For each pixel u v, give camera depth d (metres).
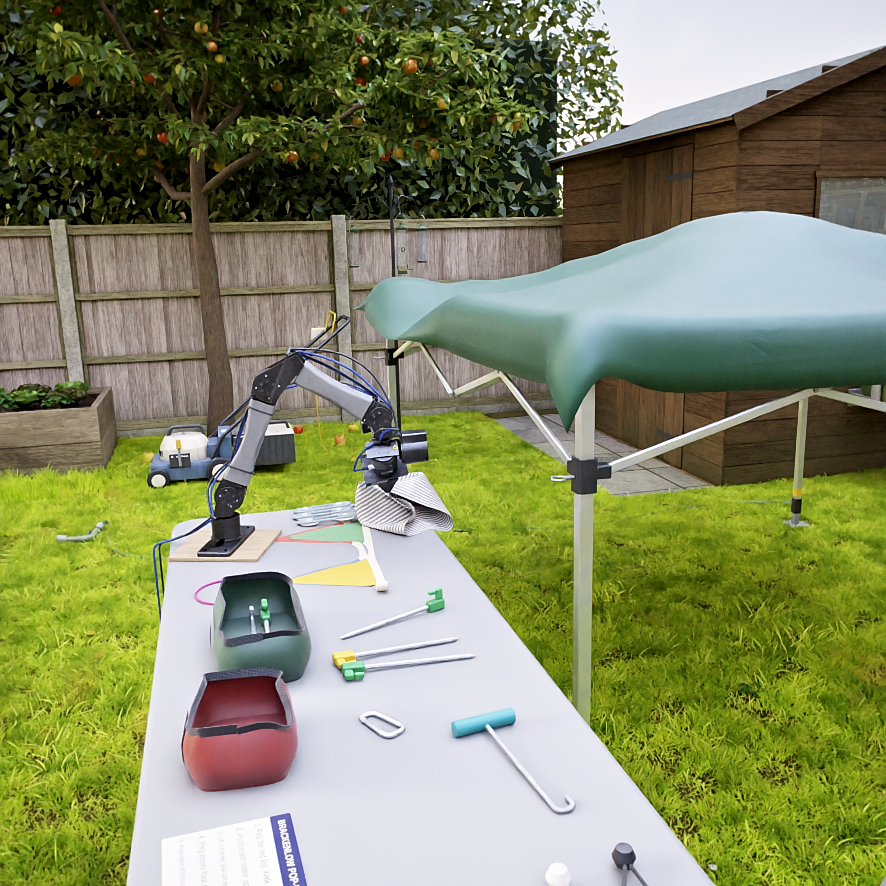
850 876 1.945
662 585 3.603
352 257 6.769
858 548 3.937
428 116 5.468
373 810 1.063
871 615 3.287
